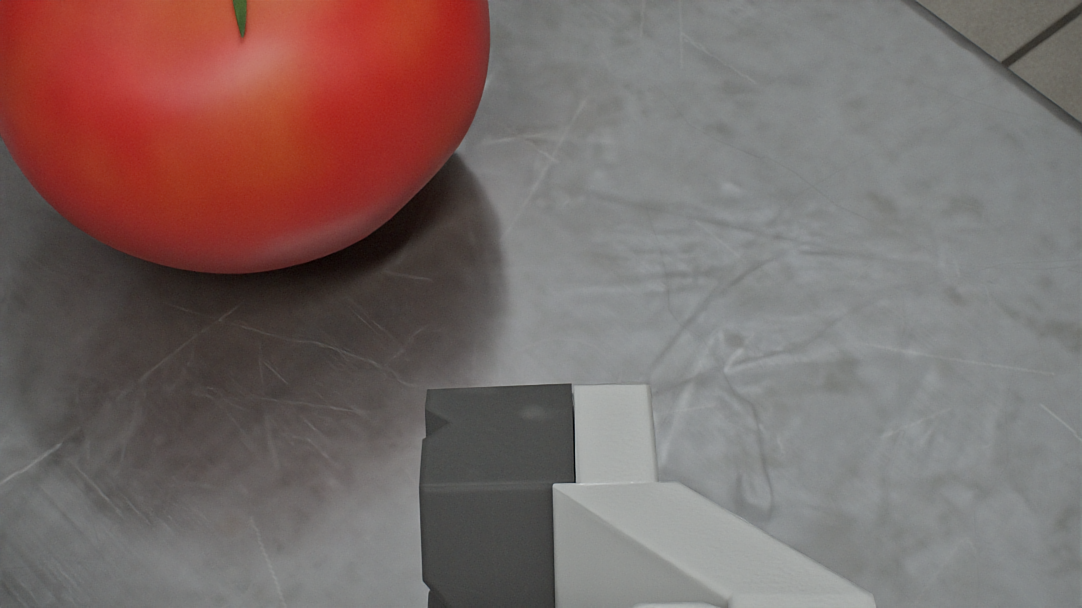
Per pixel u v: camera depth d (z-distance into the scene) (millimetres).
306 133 286
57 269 323
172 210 290
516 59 340
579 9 345
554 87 337
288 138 286
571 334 313
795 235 321
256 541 297
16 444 307
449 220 325
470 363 311
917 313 313
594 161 329
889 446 301
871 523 295
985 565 291
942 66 337
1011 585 289
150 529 299
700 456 302
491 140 332
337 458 304
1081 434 301
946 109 332
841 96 334
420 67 292
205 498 301
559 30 343
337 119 287
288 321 316
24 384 312
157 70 284
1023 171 325
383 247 322
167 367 313
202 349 314
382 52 289
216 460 304
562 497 159
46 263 323
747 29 342
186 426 307
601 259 320
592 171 328
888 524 295
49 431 308
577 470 162
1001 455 300
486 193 327
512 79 338
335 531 298
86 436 307
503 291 317
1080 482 297
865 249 319
